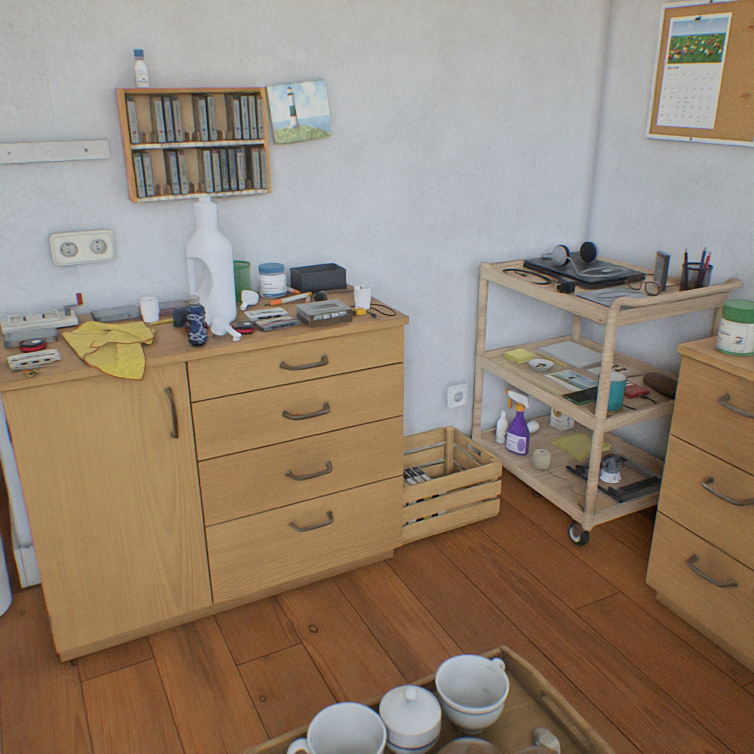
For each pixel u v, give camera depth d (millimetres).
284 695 1723
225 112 1922
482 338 2504
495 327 2592
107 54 1758
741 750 1577
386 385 1934
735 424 1642
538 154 2429
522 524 2381
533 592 2065
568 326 2752
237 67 1904
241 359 1718
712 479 1724
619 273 2287
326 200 2140
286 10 1912
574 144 2483
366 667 1804
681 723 1643
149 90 1770
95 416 1604
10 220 1782
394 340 1898
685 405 1760
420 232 2321
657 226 2351
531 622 1951
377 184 2197
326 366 1830
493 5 2176
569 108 2424
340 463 1950
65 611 1727
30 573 2086
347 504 2007
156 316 1847
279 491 1891
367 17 2015
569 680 1764
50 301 1885
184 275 2022
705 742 1596
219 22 1848
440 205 2322
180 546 1811
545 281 2314
